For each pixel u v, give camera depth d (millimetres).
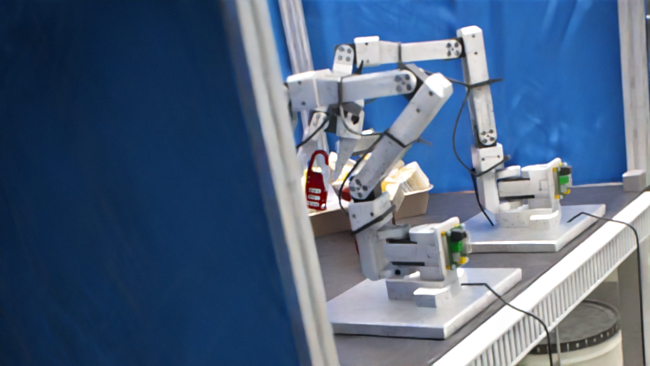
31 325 782
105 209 665
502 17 1340
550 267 993
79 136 648
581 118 1346
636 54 1224
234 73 540
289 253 597
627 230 1133
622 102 1301
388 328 852
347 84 837
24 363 825
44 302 760
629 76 1242
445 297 873
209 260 624
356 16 1485
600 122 1334
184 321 658
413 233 880
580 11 1282
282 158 590
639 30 1209
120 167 628
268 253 588
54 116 661
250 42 548
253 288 617
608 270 1077
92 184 664
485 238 1107
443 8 1397
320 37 1543
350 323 877
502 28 1346
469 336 827
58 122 660
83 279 722
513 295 914
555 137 1376
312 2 1526
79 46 602
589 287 1021
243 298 626
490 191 1113
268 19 561
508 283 927
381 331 859
